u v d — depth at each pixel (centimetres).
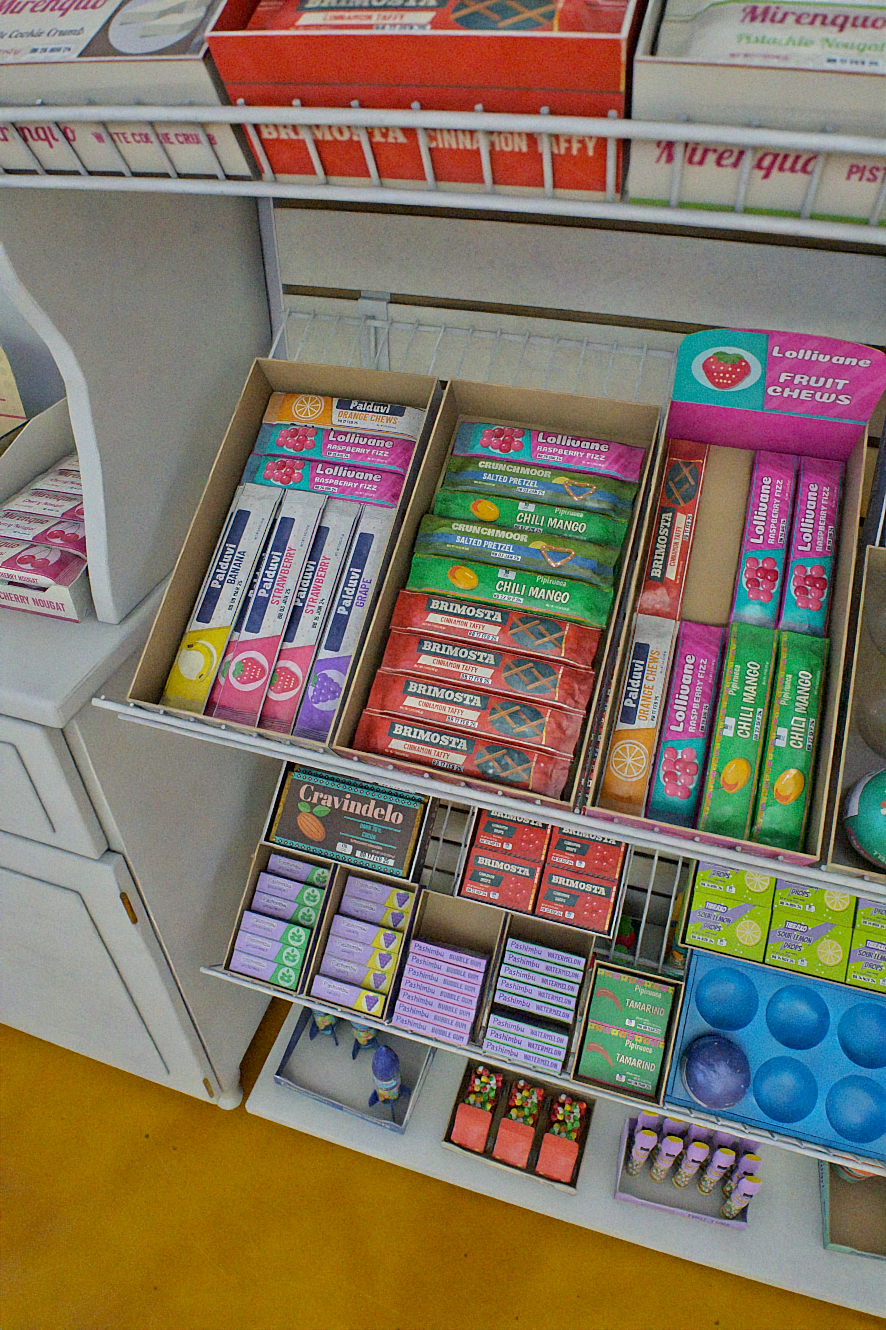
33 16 35.6
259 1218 106.9
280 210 73.0
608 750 57.3
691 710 56.8
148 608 70.1
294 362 68.7
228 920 99.8
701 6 29.5
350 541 66.3
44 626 67.8
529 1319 98.2
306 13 30.8
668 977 80.4
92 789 70.2
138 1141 114.2
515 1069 80.1
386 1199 108.8
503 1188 101.5
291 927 87.9
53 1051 123.9
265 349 81.8
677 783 55.4
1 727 64.9
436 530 63.2
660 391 72.8
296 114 32.4
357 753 56.7
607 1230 98.2
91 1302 99.0
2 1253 102.9
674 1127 96.4
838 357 52.5
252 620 64.4
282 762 106.6
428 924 89.4
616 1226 98.0
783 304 65.3
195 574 66.7
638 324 71.0
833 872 51.5
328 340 75.1
